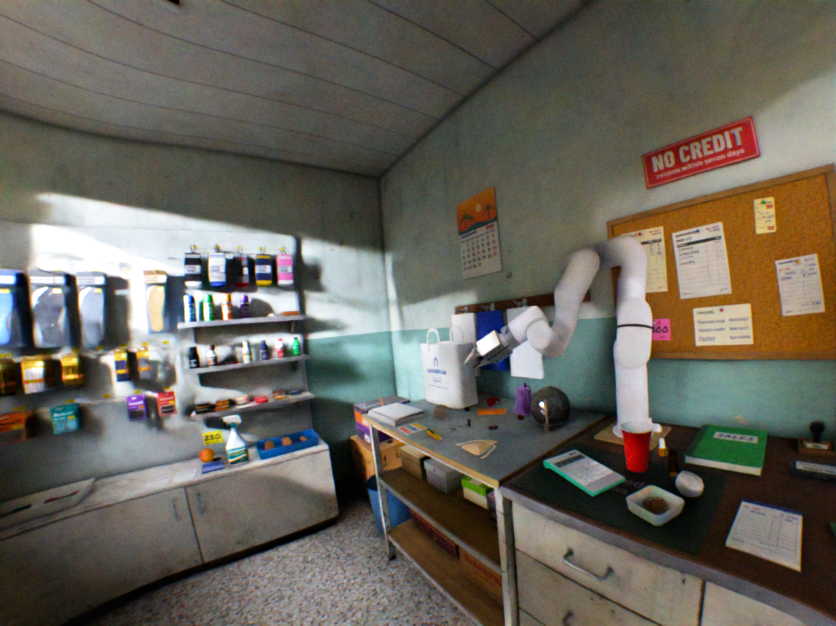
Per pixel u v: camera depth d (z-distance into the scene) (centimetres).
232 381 174.8
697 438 78.5
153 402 146.6
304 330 206.8
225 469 144.5
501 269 152.0
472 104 158.7
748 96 71.9
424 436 112.4
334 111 158.8
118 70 102.7
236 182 180.9
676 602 44.3
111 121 126.7
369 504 199.8
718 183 81.7
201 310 165.7
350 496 210.9
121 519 109.4
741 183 77.0
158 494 119.6
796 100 63.9
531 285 139.6
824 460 57.4
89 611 104.8
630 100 98.2
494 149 149.7
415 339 220.7
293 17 98.1
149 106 123.5
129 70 103.5
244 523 142.6
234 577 128.4
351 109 159.5
